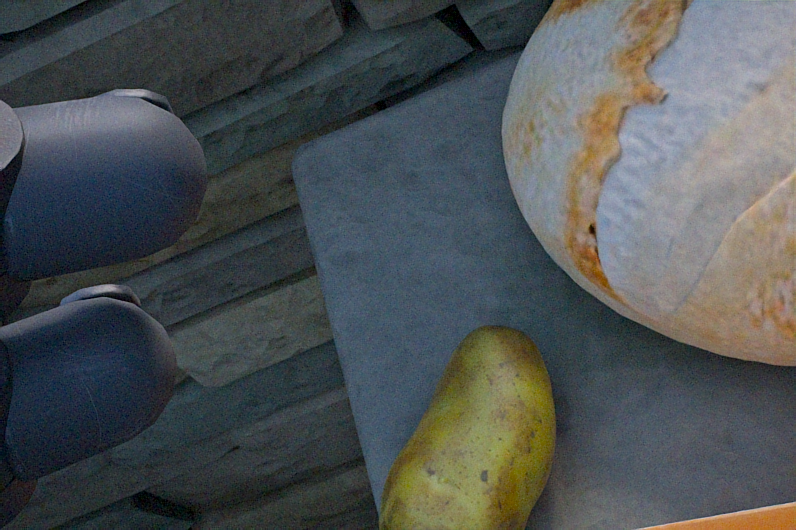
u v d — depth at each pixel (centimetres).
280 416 86.8
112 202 12.4
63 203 12.2
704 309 40.0
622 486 43.9
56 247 12.4
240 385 82.2
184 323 74.8
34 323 14.0
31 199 12.0
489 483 40.7
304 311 75.1
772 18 39.1
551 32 43.5
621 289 42.1
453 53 59.3
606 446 44.7
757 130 38.2
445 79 61.3
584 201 41.1
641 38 40.5
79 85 53.8
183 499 98.6
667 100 39.6
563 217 42.1
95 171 12.3
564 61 42.3
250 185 64.6
